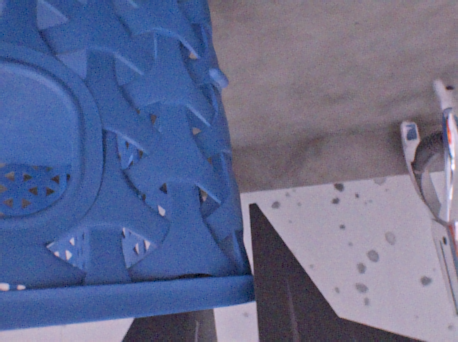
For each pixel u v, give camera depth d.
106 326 0.375
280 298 0.083
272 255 0.094
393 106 0.282
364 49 0.207
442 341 0.343
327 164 0.326
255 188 0.326
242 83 0.231
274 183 0.326
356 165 0.324
